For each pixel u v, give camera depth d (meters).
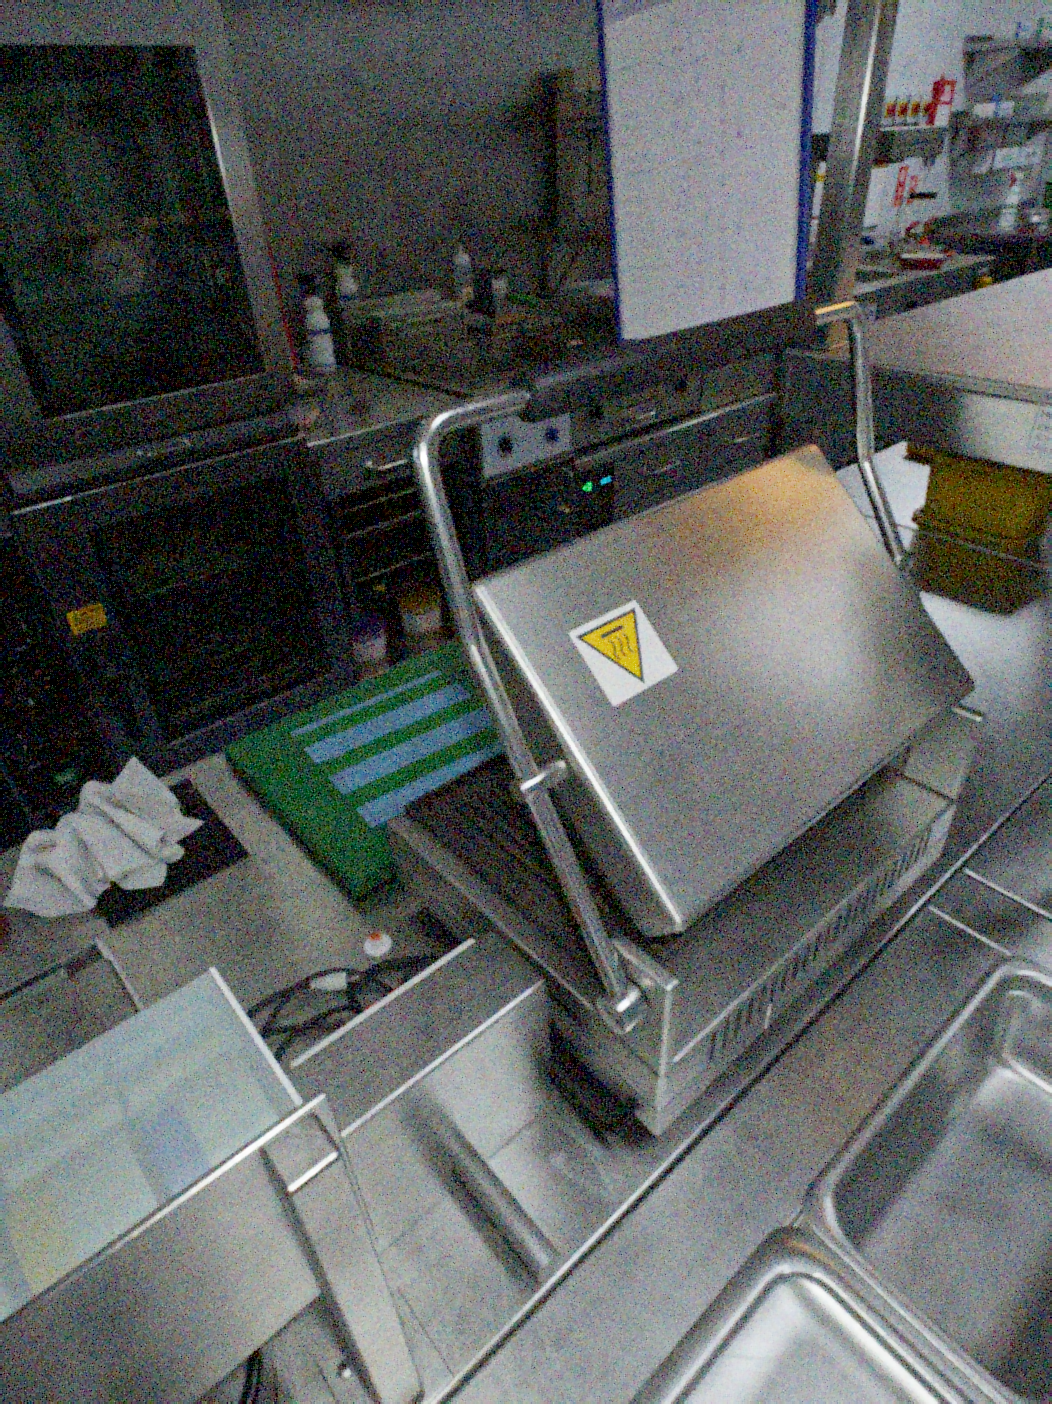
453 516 2.707
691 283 0.816
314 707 1.038
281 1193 0.314
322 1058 0.504
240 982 0.733
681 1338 0.502
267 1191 0.338
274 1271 0.365
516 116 3.005
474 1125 0.559
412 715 1.011
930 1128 0.681
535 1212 0.564
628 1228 0.553
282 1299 0.379
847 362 0.741
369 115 2.673
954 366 0.697
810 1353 0.494
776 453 3.529
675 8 0.717
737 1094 0.627
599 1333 0.506
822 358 0.757
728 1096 0.625
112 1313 0.306
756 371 3.244
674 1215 0.558
